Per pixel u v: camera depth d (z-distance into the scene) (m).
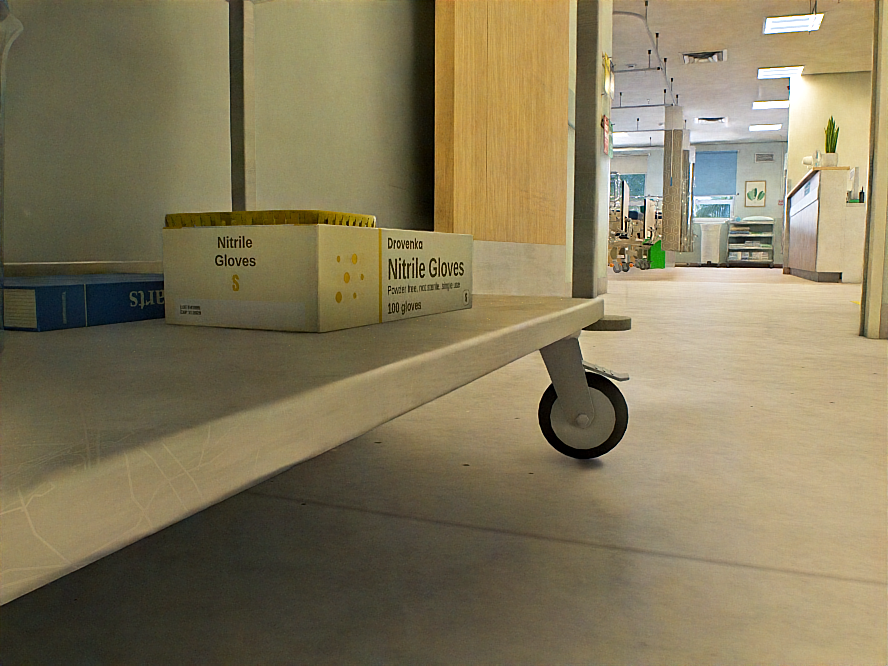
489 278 1.682
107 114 0.867
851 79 9.285
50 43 0.786
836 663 0.393
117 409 0.217
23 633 0.421
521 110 1.848
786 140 14.941
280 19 1.189
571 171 3.372
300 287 0.431
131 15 0.892
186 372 0.286
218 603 0.466
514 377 1.352
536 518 0.625
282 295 0.437
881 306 2.007
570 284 3.436
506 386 1.258
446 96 1.456
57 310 0.443
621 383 1.291
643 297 4.002
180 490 0.189
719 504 0.658
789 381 1.313
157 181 0.952
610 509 0.647
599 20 0.765
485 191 1.636
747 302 3.620
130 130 0.903
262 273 0.442
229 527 0.599
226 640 0.421
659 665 0.396
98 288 0.472
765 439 0.893
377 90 1.525
